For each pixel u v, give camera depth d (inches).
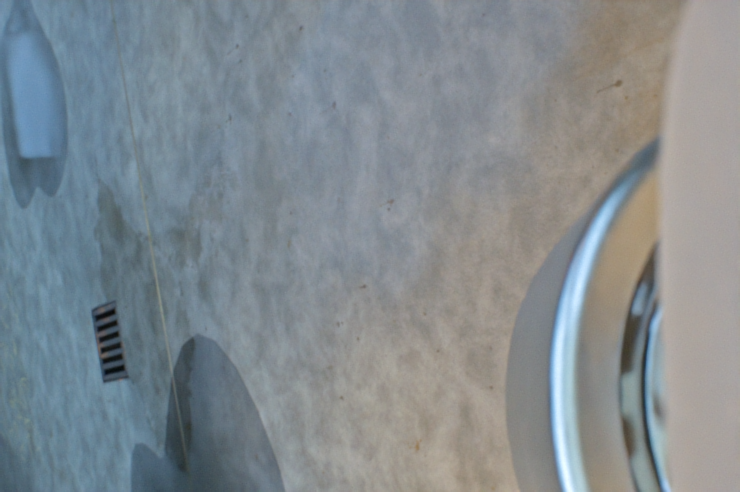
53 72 111.17
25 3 116.87
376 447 63.71
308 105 65.31
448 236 54.53
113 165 98.53
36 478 143.22
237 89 73.64
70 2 103.12
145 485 102.99
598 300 2.22
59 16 106.78
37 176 122.17
